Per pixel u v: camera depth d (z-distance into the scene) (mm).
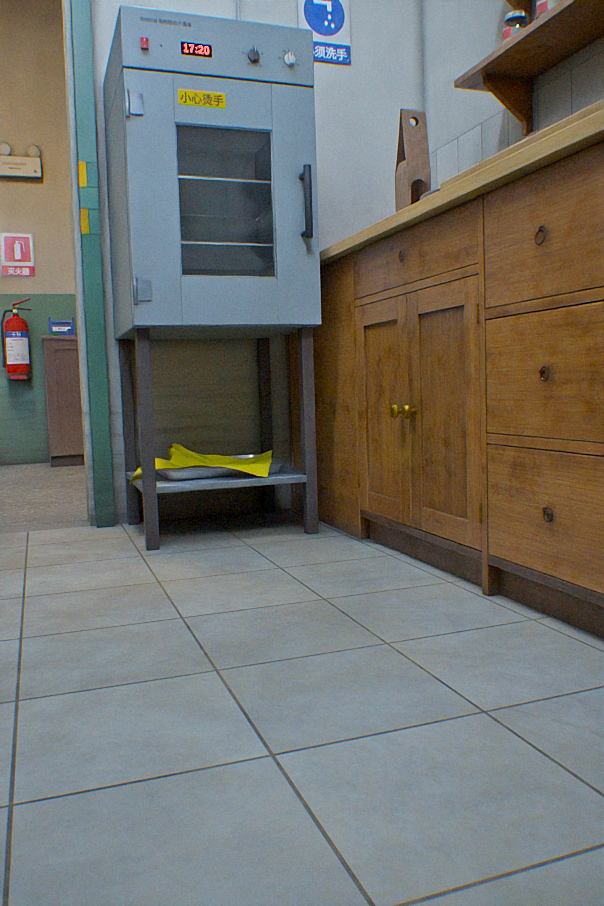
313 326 2208
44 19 4731
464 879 664
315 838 734
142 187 1981
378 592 1607
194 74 2011
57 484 3712
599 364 1200
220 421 2645
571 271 1249
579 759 869
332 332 2276
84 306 2453
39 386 4876
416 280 1756
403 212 1731
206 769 877
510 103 2186
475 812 769
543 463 1350
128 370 2478
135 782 851
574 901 629
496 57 2046
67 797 822
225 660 1232
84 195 2397
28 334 4725
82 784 849
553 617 1393
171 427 2588
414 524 1837
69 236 4876
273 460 2397
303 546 2095
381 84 2762
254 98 2066
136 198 1978
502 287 1436
